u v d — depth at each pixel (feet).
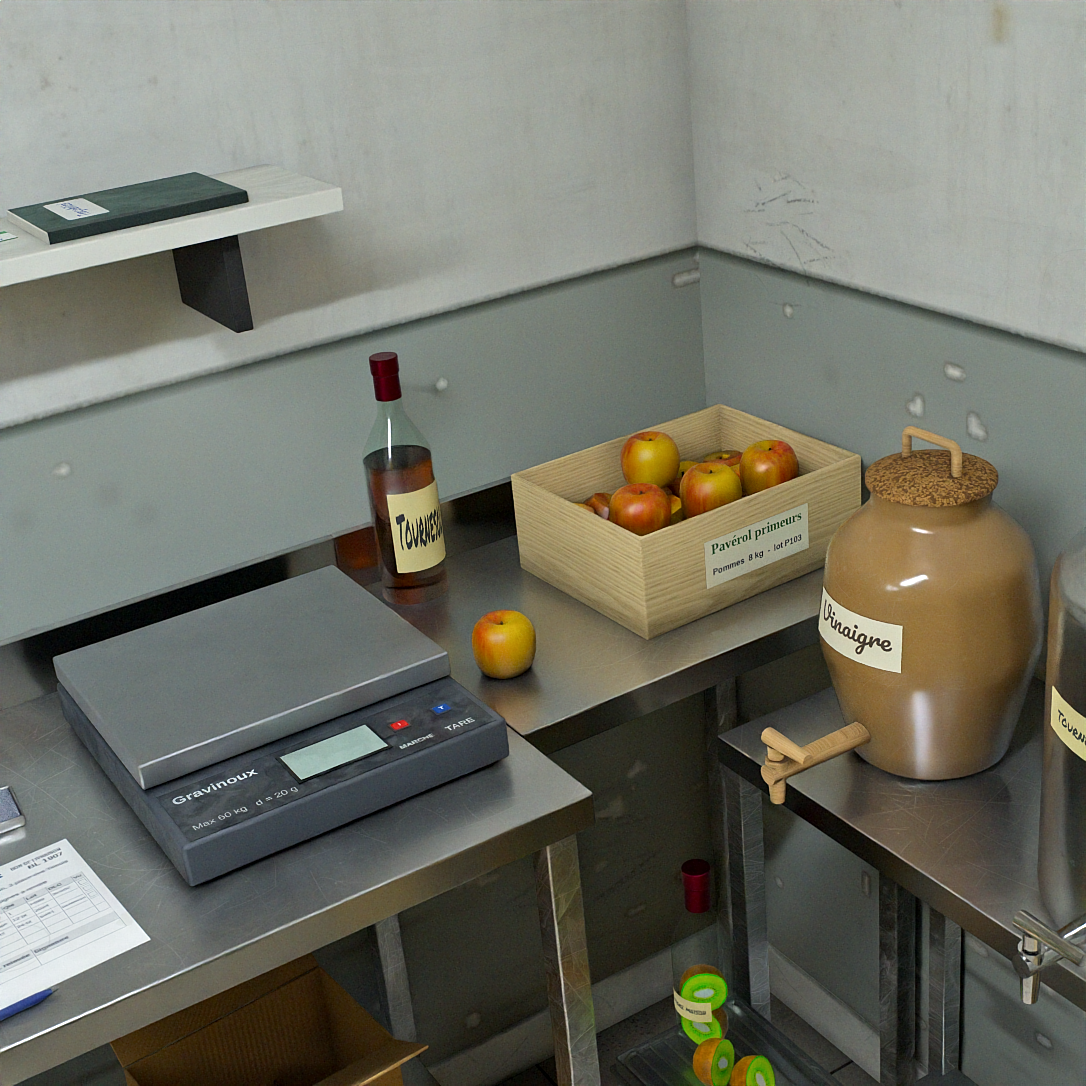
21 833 5.352
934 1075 7.295
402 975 7.395
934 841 5.295
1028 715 5.928
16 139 5.574
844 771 5.708
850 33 6.051
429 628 6.414
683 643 6.114
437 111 6.384
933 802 5.492
